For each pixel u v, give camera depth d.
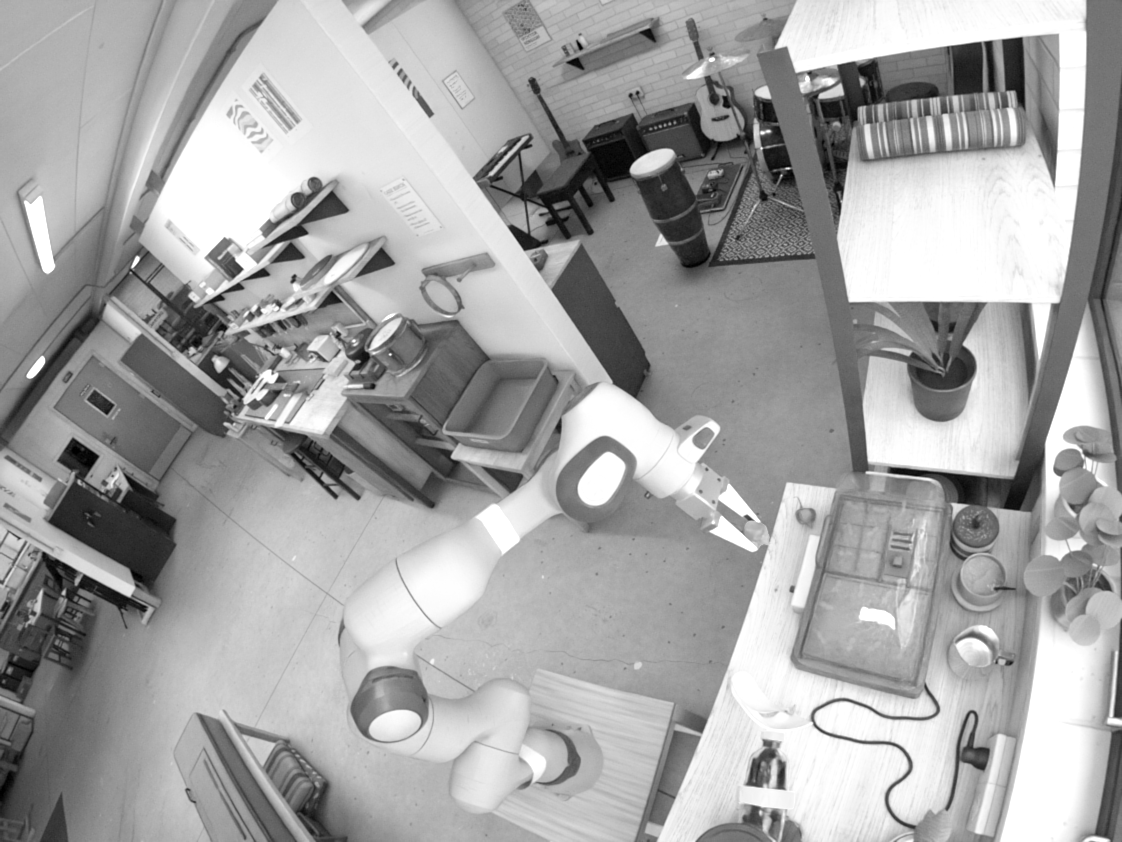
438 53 3.867
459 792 0.776
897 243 0.675
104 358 6.239
